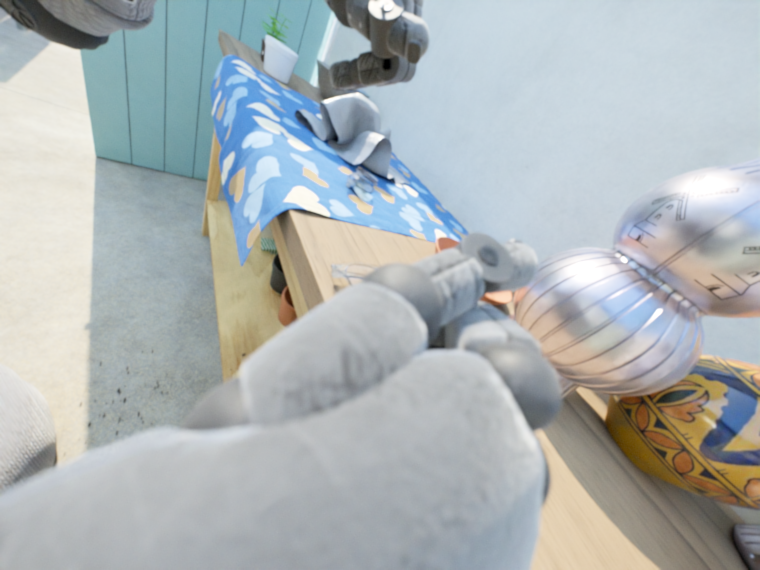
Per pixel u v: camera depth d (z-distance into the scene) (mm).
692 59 404
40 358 700
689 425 243
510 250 77
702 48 397
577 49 520
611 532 211
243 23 1176
